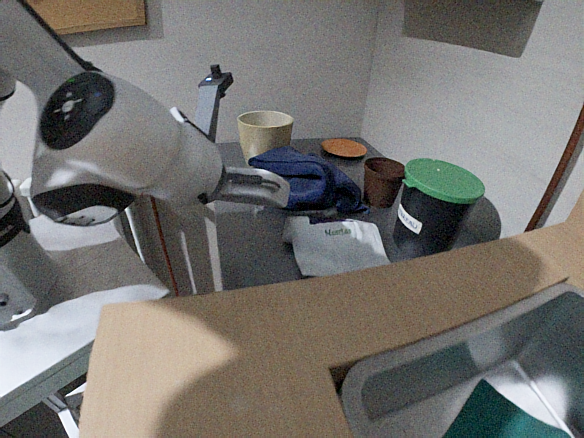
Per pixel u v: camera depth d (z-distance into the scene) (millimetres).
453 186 413
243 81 794
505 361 307
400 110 749
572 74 313
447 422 253
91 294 390
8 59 184
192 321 204
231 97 811
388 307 224
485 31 446
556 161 363
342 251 460
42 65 210
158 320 202
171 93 760
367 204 615
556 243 299
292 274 438
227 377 171
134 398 151
